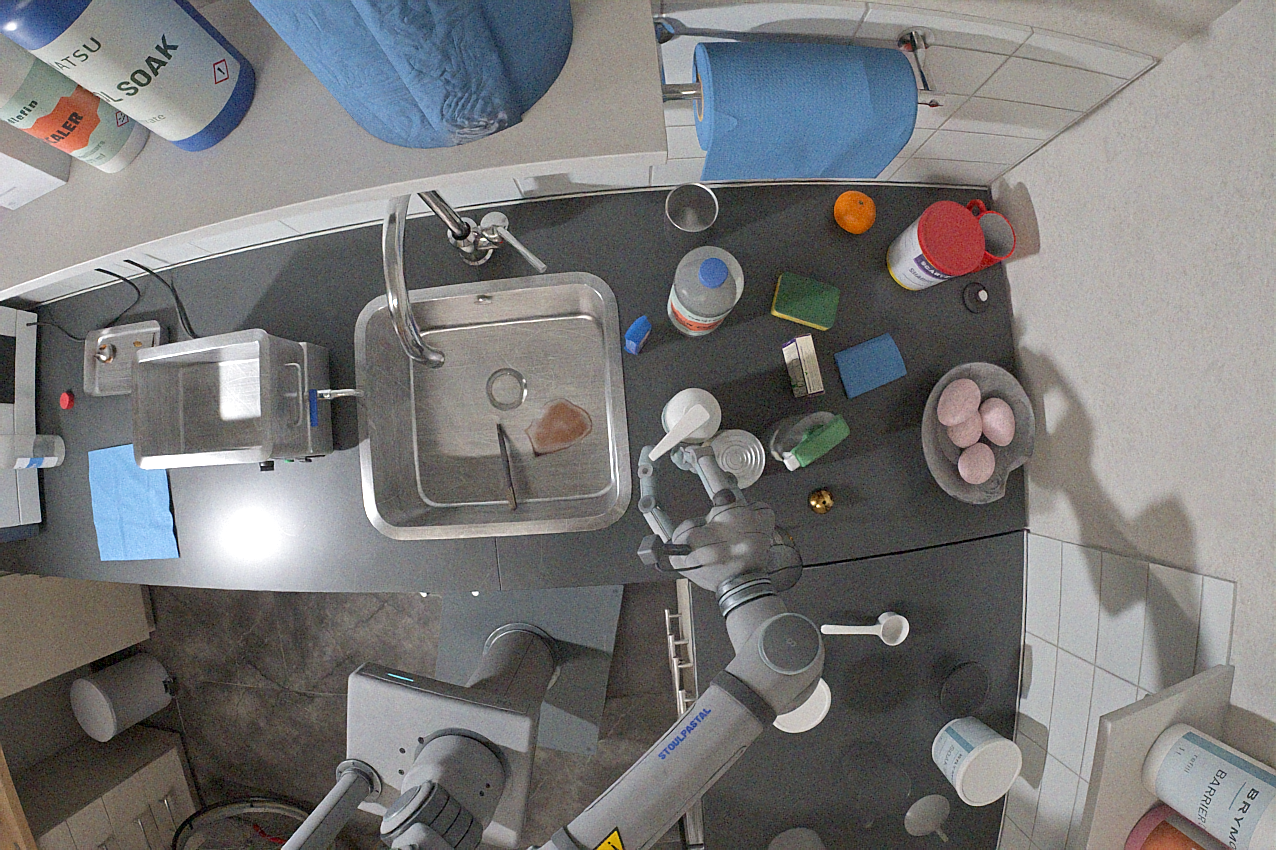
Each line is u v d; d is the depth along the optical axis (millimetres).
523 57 302
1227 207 437
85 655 1344
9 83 216
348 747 880
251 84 349
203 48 286
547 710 1477
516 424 1083
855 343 912
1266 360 413
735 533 592
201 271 918
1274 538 403
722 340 912
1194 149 466
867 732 888
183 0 261
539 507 1019
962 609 896
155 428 744
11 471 808
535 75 327
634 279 916
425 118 313
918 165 850
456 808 707
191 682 1769
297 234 914
